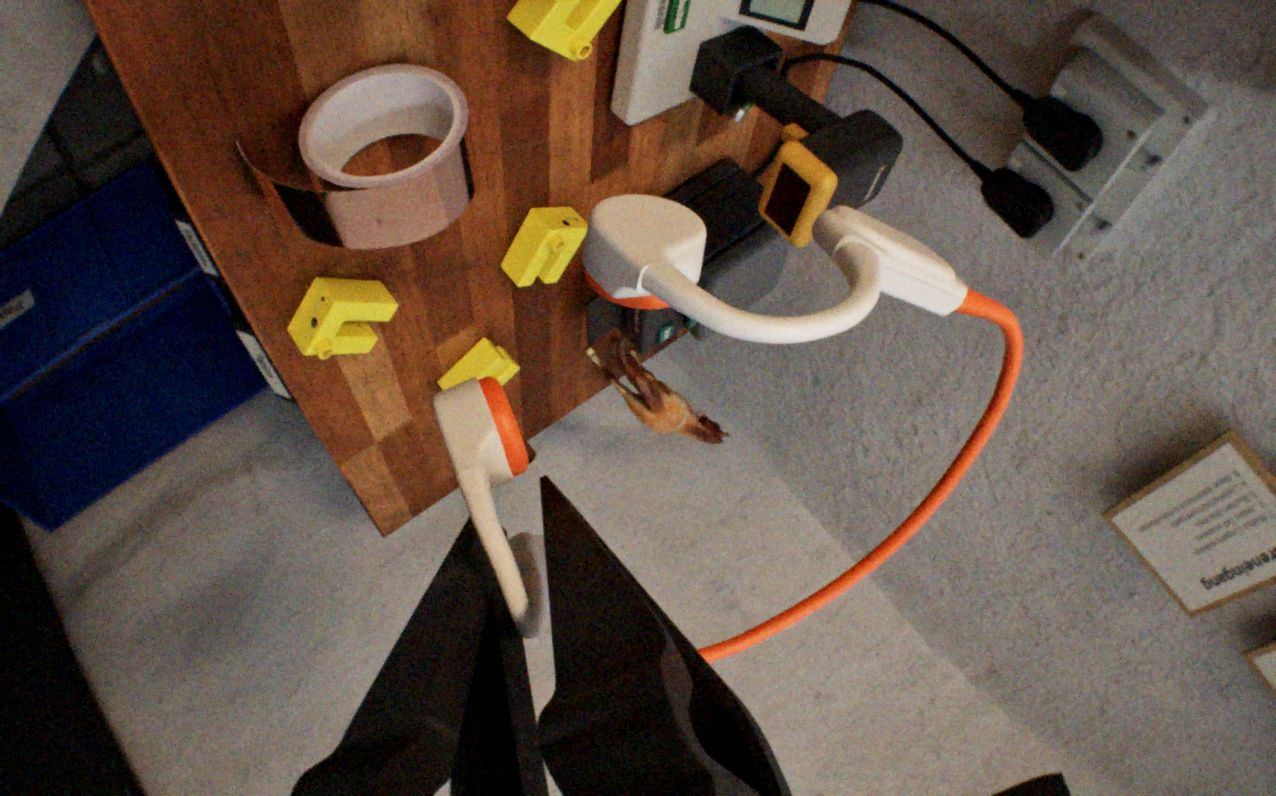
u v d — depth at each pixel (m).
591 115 0.610
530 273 0.674
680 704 0.102
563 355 0.911
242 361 1.502
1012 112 0.707
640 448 1.570
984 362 0.927
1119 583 0.909
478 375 0.753
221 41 0.356
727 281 0.764
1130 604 0.908
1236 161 0.535
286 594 1.374
